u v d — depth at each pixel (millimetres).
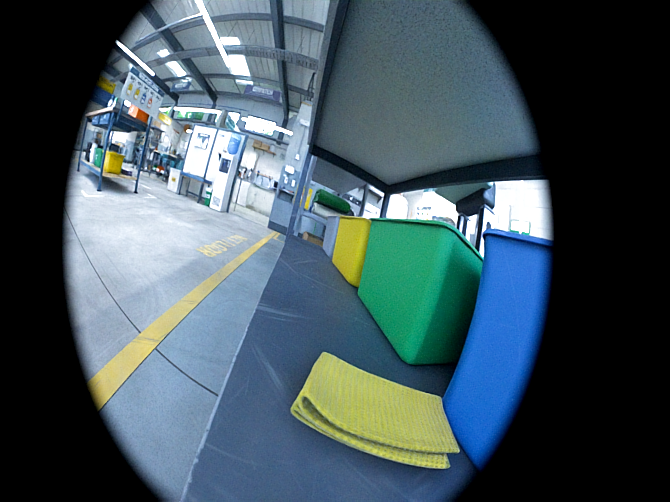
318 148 1093
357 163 1079
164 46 2375
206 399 297
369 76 382
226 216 2962
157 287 519
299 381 128
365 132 696
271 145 6657
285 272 386
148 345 289
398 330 223
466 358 91
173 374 288
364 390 116
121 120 774
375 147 775
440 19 103
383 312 283
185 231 1292
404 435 71
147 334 314
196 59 3651
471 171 389
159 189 2498
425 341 179
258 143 6622
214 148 3265
